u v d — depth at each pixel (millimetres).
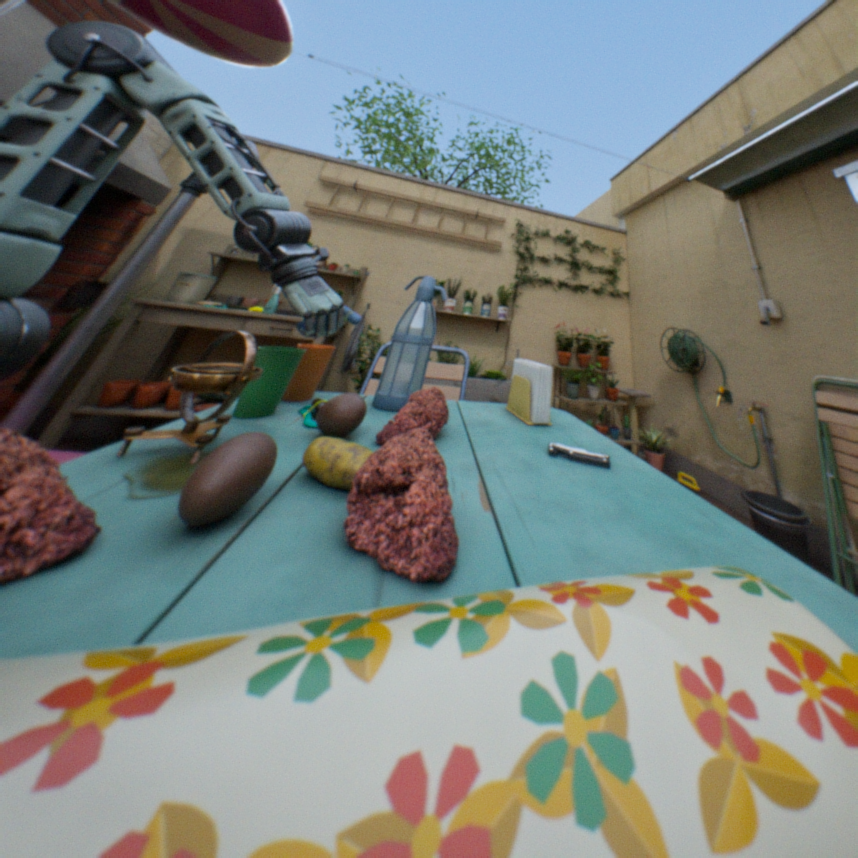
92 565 187
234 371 360
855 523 1364
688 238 2734
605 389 2614
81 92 433
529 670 139
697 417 2234
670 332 2677
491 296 2756
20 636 146
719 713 140
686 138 2919
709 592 196
